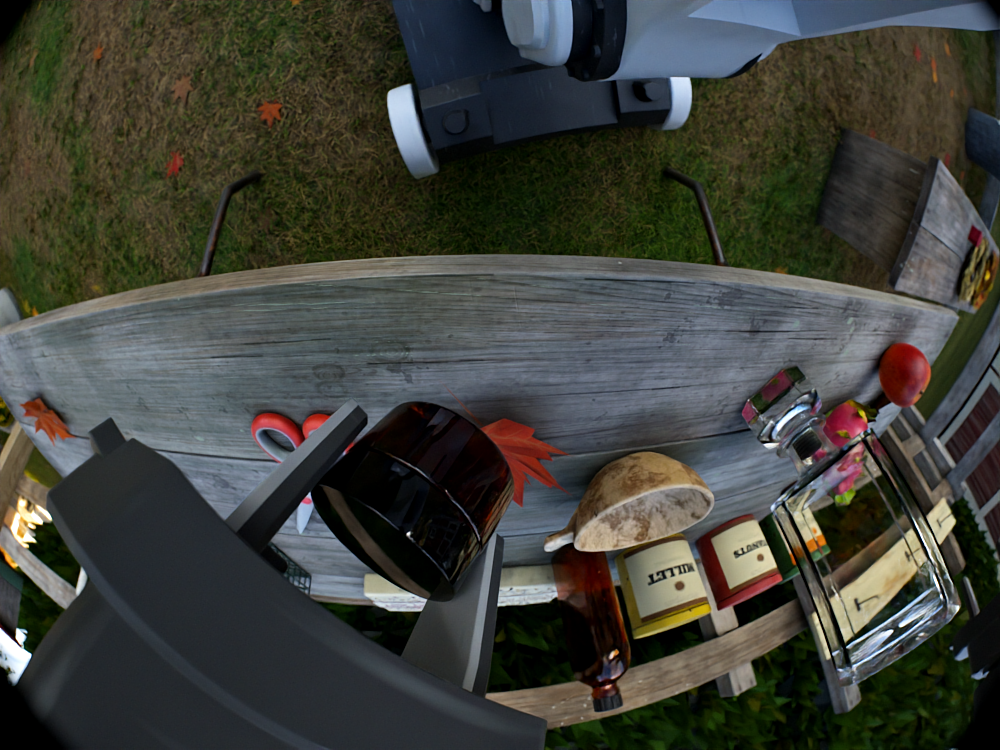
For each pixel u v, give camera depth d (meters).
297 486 0.067
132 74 0.379
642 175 0.834
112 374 0.168
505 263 0.177
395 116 0.539
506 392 0.221
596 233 0.929
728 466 0.340
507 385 0.217
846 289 0.213
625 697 0.723
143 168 0.575
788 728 0.850
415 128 0.552
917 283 0.588
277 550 0.362
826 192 0.851
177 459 0.237
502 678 0.987
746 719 0.917
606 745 0.970
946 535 0.744
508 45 0.492
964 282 0.566
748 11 0.100
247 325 0.167
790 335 0.222
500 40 0.485
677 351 0.216
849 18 0.064
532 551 0.410
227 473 0.253
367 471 0.083
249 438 0.225
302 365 0.189
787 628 0.804
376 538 0.081
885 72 0.509
